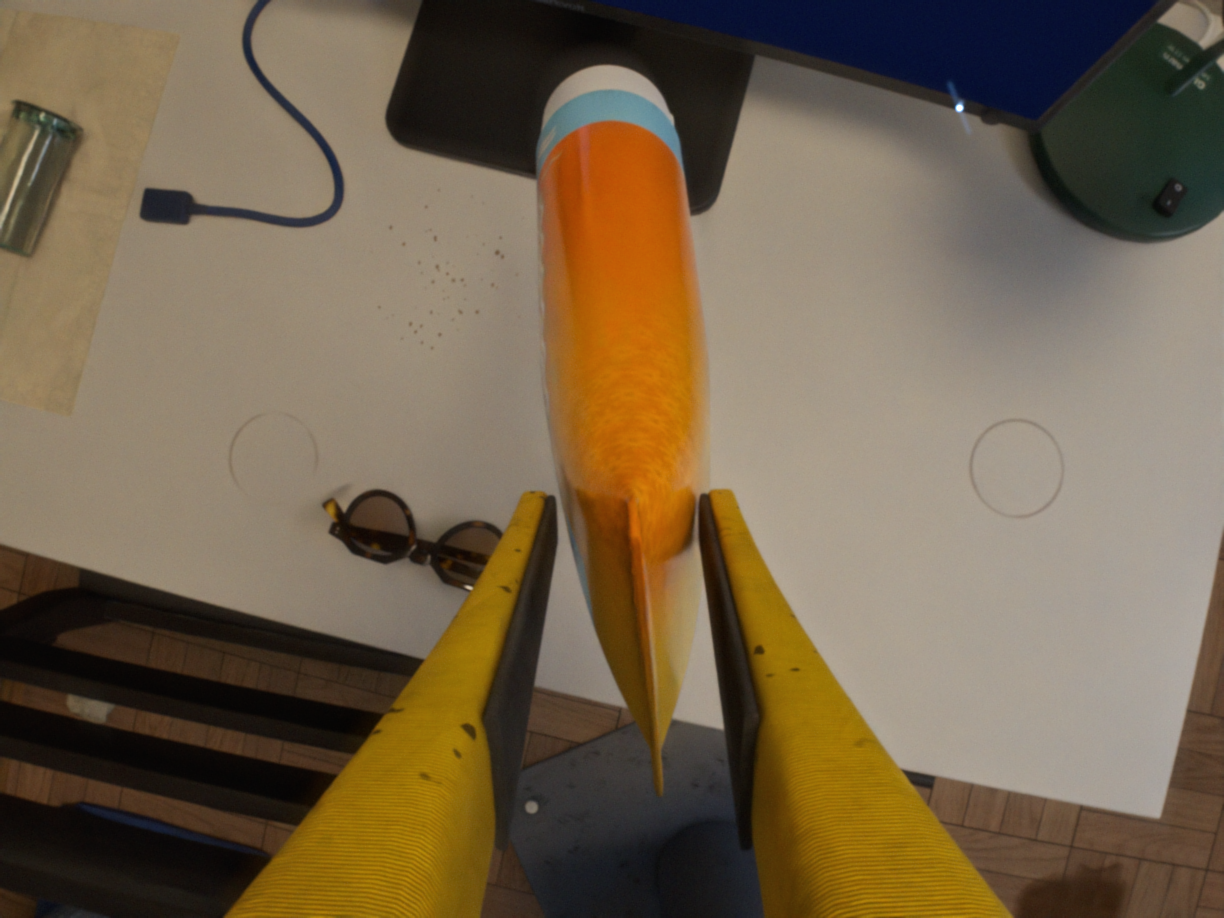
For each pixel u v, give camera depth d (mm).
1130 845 1279
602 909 1276
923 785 672
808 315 586
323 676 1314
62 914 1110
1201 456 577
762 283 588
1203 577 572
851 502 579
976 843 1284
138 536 586
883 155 591
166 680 718
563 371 133
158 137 601
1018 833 1283
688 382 130
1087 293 584
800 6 432
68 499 588
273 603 582
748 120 594
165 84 603
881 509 579
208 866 491
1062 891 1276
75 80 604
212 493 587
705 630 576
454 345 589
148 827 1277
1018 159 590
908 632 574
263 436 588
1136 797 565
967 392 582
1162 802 564
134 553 585
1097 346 582
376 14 603
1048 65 417
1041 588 574
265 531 585
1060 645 572
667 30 490
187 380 591
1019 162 590
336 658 890
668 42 584
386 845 55
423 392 588
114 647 1322
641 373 123
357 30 603
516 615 89
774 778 64
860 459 581
